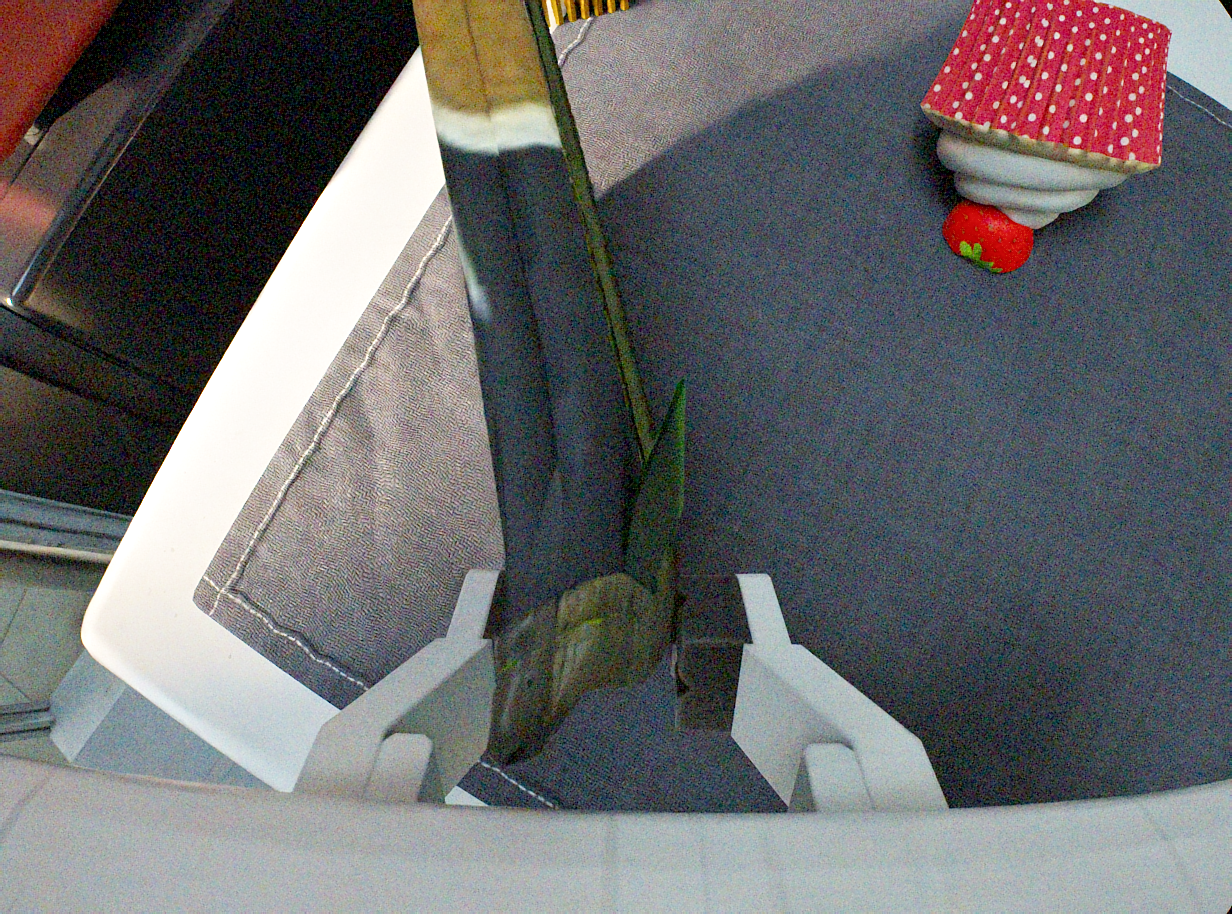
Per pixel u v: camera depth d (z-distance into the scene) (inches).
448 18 2.50
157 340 11.01
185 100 9.44
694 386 8.18
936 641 7.25
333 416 8.63
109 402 11.10
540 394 2.17
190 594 8.38
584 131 9.12
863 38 8.99
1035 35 5.99
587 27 9.50
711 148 8.85
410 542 8.16
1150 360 7.59
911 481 7.65
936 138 8.52
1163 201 8.00
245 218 11.65
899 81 8.78
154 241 10.09
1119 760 6.73
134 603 8.45
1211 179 7.99
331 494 8.41
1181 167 8.08
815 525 7.67
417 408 8.52
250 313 9.26
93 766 31.87
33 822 2.16
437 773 2.97
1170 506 7.22
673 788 7.24
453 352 8.63
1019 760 6.88
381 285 8.96
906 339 7.97
